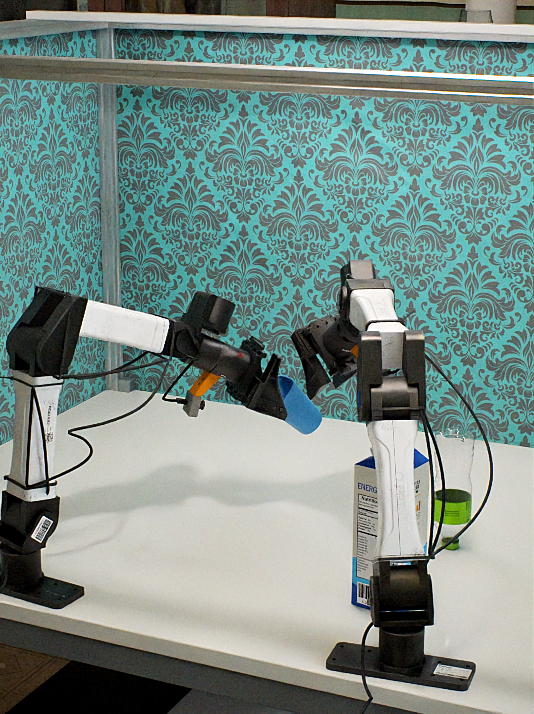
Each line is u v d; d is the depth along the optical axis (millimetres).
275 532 2506
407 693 1980
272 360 2443
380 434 2040
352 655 2059
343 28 2563
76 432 3001
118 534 2496
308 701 2063
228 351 2441
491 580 2322
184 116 3058
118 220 3182
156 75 1912
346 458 2858
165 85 1903
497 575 2340
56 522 2270
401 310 2962
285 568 2365
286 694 2076
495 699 1961
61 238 3039
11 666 3726
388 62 2842
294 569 2361
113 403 3185
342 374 2392
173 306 3185
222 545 2452
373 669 2019
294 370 3099
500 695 1971
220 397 3192
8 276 2881
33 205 2930
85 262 3136
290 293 3058
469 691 1982
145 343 2326
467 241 2867
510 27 2440
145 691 3128
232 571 2353
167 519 2560
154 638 2137
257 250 3065
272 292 3075
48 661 3753
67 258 3069
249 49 2958
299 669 2044
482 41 2755
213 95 3018
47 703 3076
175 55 3031
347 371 2400
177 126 3070
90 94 3073
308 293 3040
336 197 2960
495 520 2559
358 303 2202
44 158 2946
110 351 3255
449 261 2893
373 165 2909
